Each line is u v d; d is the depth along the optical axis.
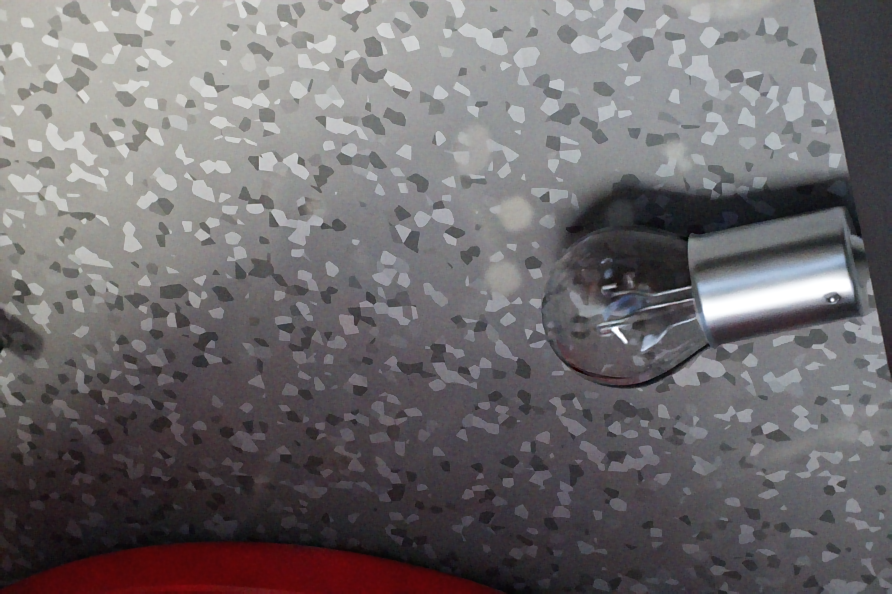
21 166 0.326
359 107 0.305
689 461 0.331
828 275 0.284
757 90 0.288
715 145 0.295
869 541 0.333
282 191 0.318
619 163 0.301
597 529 0.345
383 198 0.314
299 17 0.298
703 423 0.326
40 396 0.356
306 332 0.333
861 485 0.326
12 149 0.325
